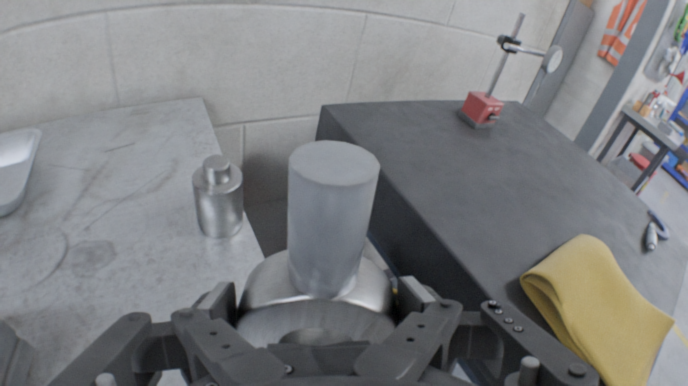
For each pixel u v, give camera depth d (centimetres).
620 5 175.7
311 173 9.6
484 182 45.3
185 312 10.2
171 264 25.0
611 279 32.0
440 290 36.0
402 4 52.7
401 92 67.7
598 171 61.3
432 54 64.4
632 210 52.4
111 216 26.6
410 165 43.9
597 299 30.6
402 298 14.9
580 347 26.0
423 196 39.5
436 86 71.7
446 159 47.5
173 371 18.9
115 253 24.1
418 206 37.8
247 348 7.6
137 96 40.6
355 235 10.7
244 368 6.3
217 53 43.2
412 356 6.9
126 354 7.7
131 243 25.3
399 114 55.3
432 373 7.5
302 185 9.6
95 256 23.2
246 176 61.8
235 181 26.1
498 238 36.8
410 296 13.6
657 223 51.4
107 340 7.8
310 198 9.7
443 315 10.7
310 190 9.5
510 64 79.9
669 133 144.6
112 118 37.7
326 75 55.8
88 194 27.7
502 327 9.5
